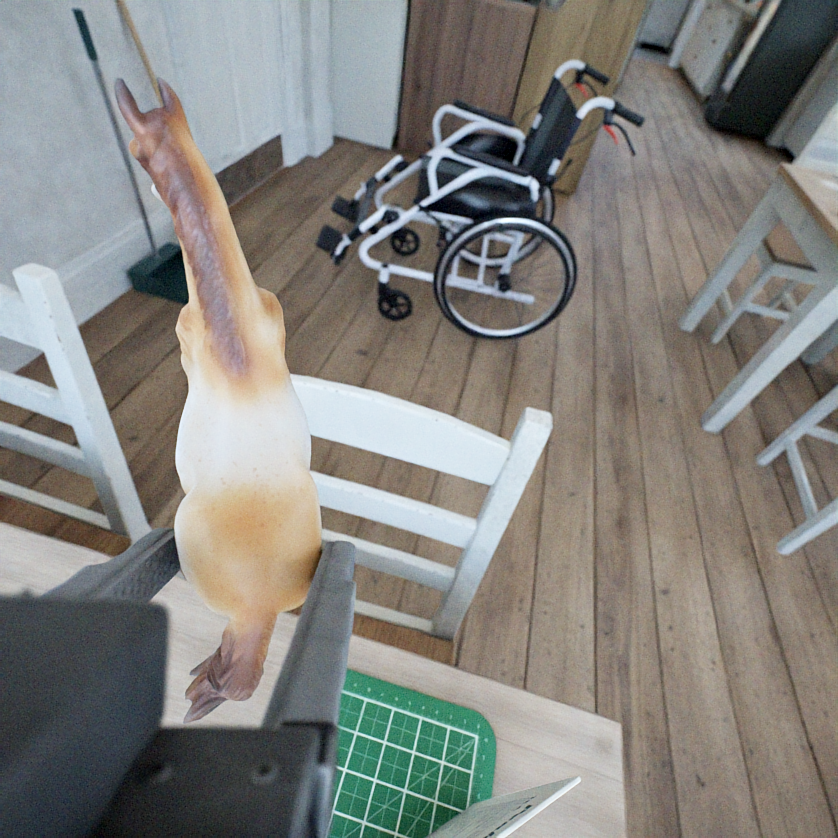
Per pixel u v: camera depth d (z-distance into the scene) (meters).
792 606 1.389
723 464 1.743
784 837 1.021
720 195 3.797
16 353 1.523
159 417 1.503
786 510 1.639
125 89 0.147
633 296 2.487
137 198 1.739
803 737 1.157
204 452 0.164
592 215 3.156
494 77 2.997
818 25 4.537
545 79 2.939
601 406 1.858
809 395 2.120
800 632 1.338
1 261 1.422
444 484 1.495
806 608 1.392
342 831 0.354
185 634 0.428
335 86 3.187
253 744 0.075
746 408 1.990
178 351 1.712
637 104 5.543
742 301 2.124
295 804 0.066
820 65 4.654
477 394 1.795
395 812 0.365
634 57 7.744
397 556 0.672
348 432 0.533
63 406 0.630
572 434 1.729
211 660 0.203
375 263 1.853
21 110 1.367
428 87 3.124
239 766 0.071
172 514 1.291
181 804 0.065
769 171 4.443
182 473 0.169
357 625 0.736
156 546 0.164
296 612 0.735
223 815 0.064
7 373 0.641
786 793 1.074
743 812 1.037
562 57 2.847
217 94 2.135
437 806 0.371
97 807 0.059
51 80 1.424
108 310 1.800
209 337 0.161
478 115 1.892
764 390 2.095
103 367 1.607
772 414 1.988
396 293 1.916
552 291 2.392
